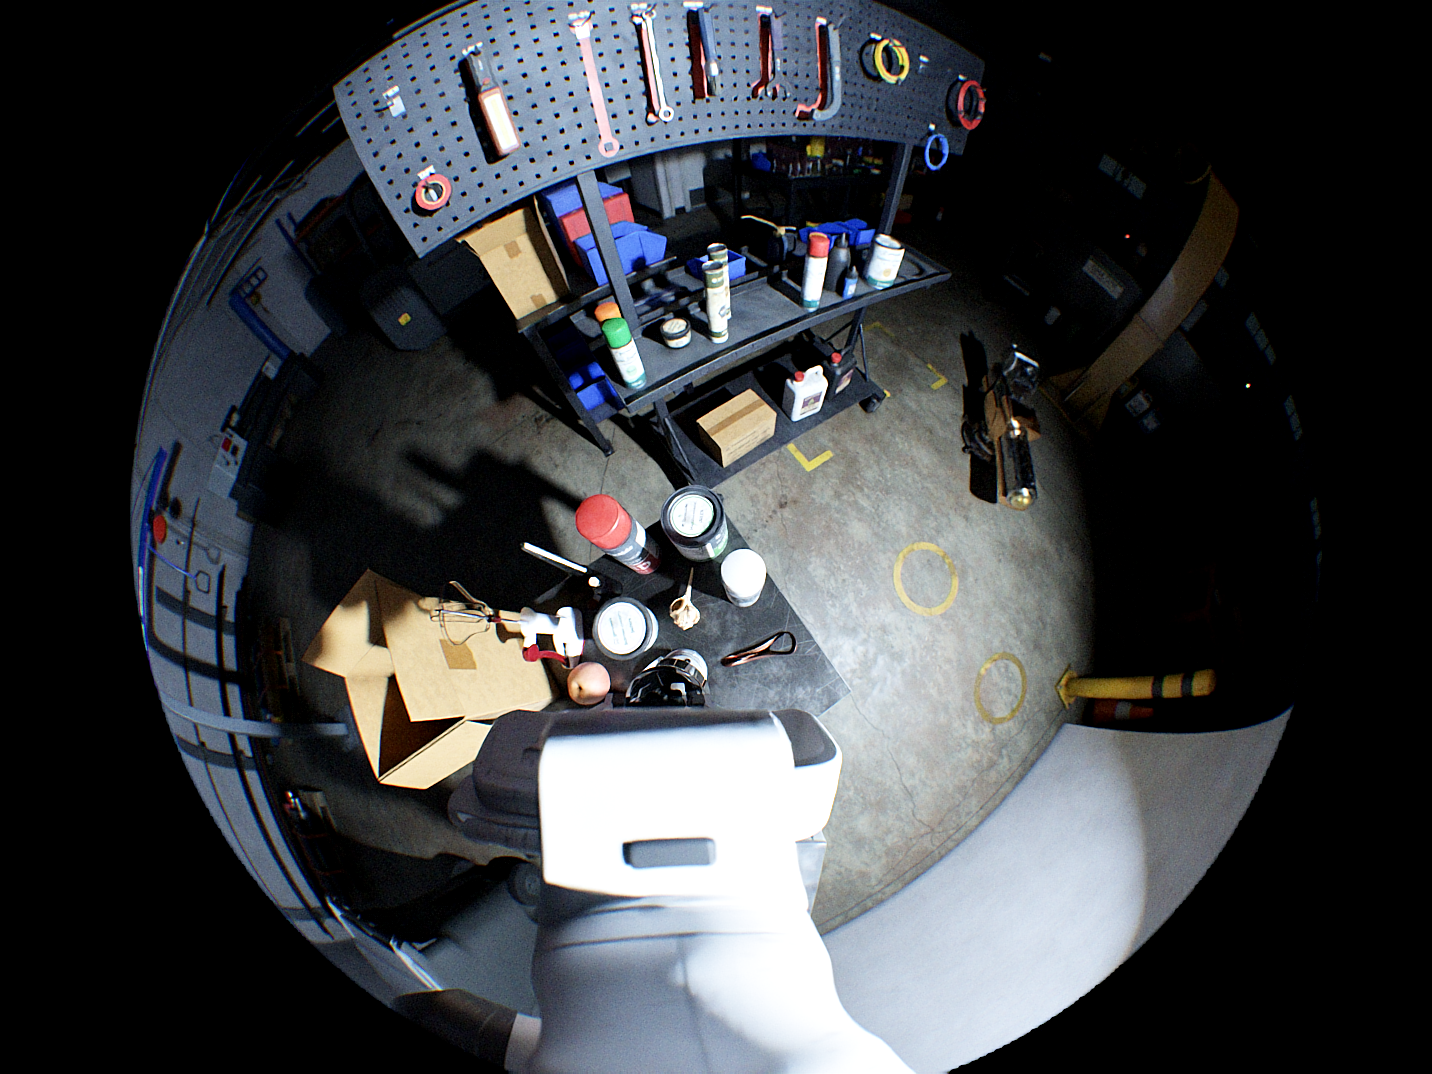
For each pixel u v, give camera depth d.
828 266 0.891
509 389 2.162
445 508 1.801
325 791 0.884
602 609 0.528
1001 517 1.587
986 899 0.528
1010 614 1.381
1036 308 2.119
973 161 3.164
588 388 1.559
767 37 0.247
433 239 0.362
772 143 1.879
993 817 0.949
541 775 0.054
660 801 0.057
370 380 2.628
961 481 1.685
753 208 3.249
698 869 0.052
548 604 0.608
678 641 0.574
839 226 1.096
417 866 0.833
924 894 0.772
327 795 0.873
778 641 0.566
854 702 1.308
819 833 0.571
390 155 0.161
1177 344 0.847
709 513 0.540
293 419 2.881
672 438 1.469
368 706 0.319
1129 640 1.179
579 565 0.530
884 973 0.420
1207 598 0.669
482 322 2.638
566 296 1.029
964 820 1.000
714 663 0.557
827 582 1.525
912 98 0.463
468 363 2.376
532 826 0.088
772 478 1.745
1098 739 0.793
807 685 0.533
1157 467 1.637
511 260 0.801
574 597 0.612
